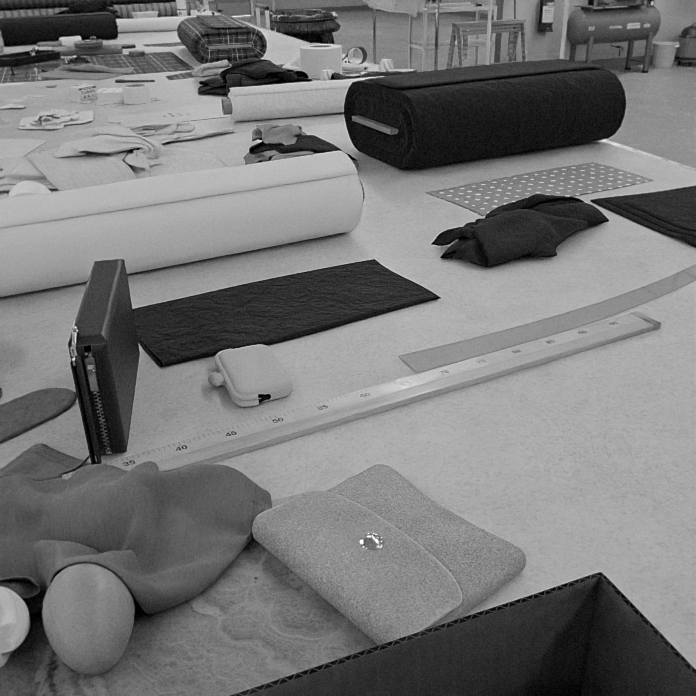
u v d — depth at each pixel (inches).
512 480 27.68
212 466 26.86
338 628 21.72
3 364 36.48
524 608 16.86
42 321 40.65
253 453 29.55
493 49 317.39
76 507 24.36
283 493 27.33
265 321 39.34
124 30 183.75
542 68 70.98
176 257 45.60
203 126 84.66
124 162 62.42
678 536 24.88
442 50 432.20
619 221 52.78
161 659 20.92
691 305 40.46
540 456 28.93
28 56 135.44
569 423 30.85
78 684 20.26
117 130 68.06
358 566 22.52
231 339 37.64
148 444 30.26
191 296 42.33
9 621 19.92
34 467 28.57
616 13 327.55
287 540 23.56
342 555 22.95
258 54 130.18
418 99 62.10
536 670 18.01
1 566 22.83
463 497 26.89
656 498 26.59
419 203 57.56
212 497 26.19
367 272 45.06
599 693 18.34
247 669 20.56
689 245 48.34
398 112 63.64
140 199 43.76
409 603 21.23
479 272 45.22
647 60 339.77
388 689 16.34
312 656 20.88
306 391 33.58
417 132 61.83
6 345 38.25
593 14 324.40
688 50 351.75
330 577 22.18
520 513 26.07
